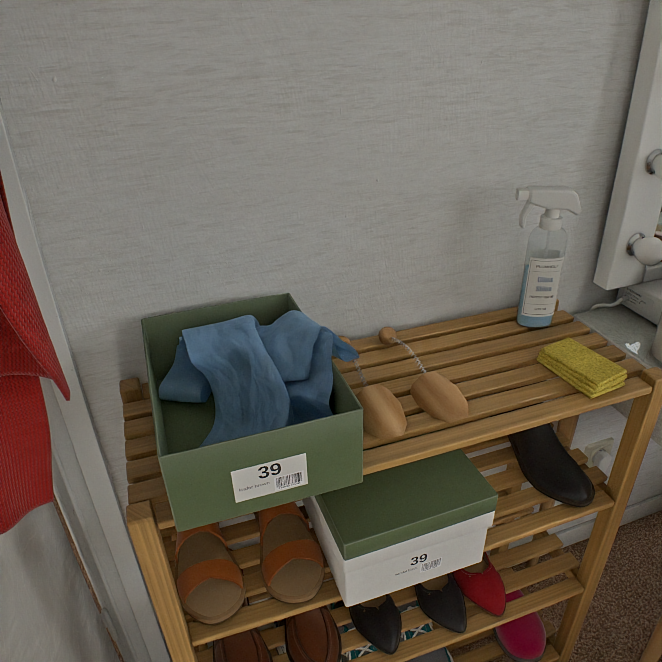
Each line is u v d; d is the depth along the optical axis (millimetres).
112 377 843
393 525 713
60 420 834
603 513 947
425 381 783
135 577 1020
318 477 628
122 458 918
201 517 600
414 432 733
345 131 781
